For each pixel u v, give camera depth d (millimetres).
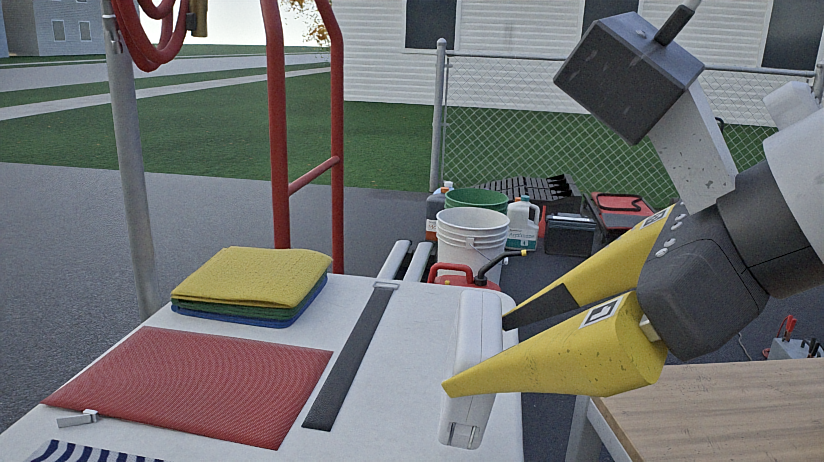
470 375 309
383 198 3868
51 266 2535
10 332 1948
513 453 424
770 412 500
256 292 603
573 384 239
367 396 488
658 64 210
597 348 219
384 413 466
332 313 636
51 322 2034
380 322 620
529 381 268
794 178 200
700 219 243
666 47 239
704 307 213
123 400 456
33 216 3233
